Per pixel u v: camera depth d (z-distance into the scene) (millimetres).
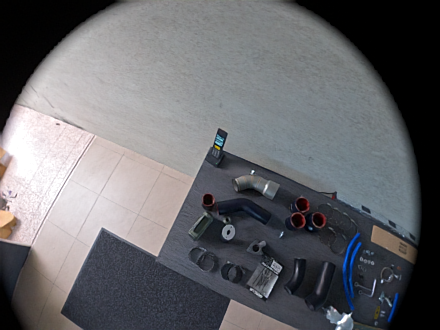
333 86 600
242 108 897
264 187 1035
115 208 1907
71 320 1625
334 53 500
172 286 1714
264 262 984
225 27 586
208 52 704
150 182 1978
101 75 1095
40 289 1691
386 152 702
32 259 1766
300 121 808
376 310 928
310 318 932
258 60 649
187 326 1627
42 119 2220
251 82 748
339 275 986
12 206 1913
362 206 1077
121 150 2077
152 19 648
